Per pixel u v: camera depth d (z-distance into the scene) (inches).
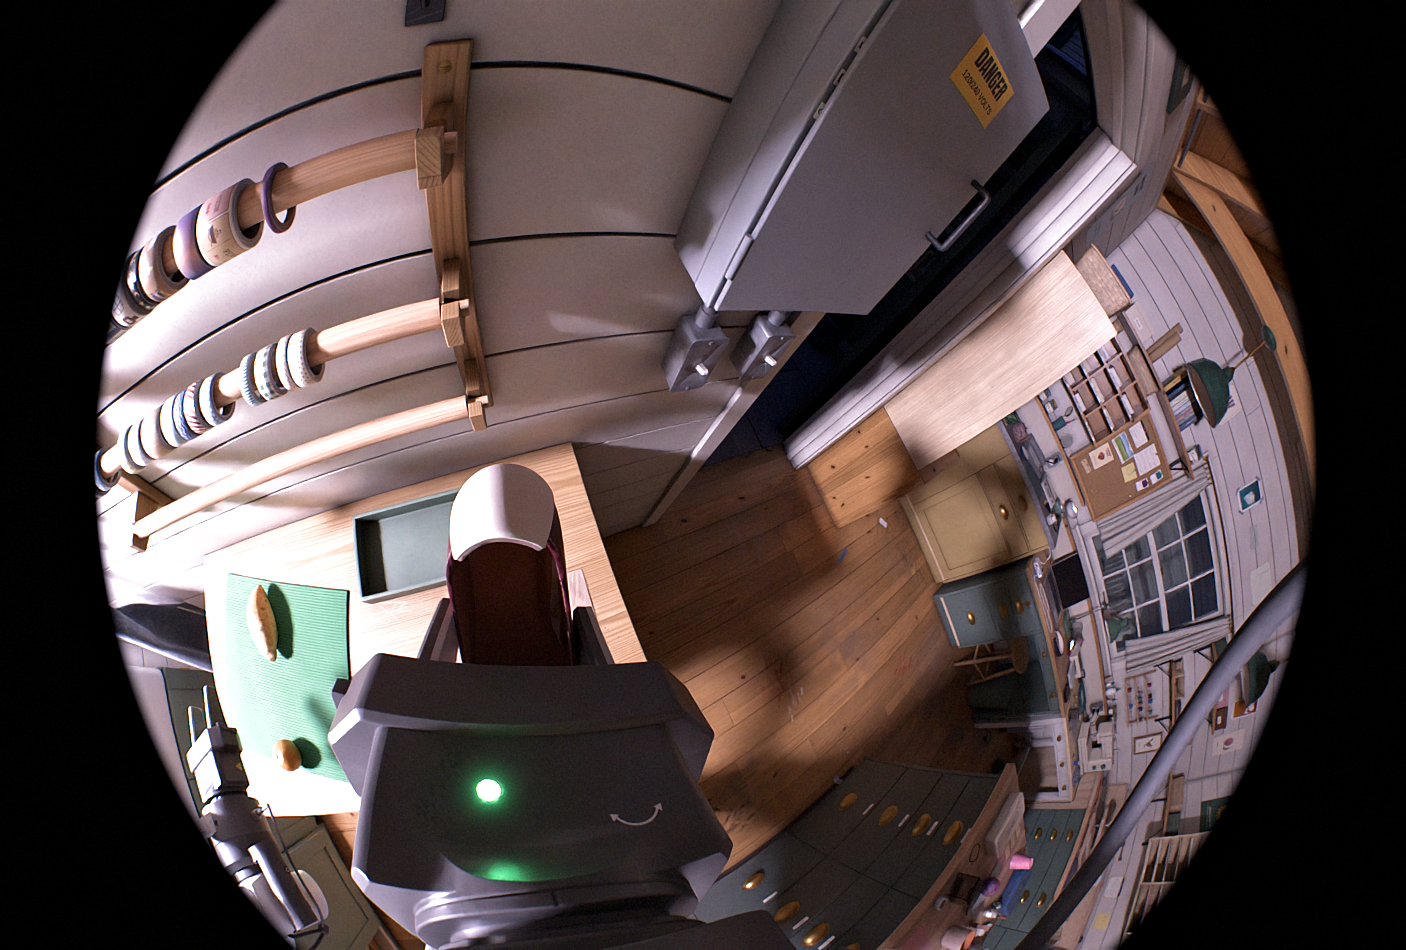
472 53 3.86
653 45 5.67
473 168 6.68
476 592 6.36
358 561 13.59
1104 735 35.62
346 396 10.03
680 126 8.37
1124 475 43.62
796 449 74.09
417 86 3.75
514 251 9.88
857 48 4.47
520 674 3.28
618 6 4.31
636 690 3.61
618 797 2.29
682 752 3.57
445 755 2.01
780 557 66.35
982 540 67.38
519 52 4.47
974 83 4.93
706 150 9.50
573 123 7.01
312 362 5.72
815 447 69.97
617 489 36.96
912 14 3.26
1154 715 28.26
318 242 5.03
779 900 25.99
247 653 7.54
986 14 2.66
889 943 12.61
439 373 12.51
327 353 5.93
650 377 21.06
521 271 10.73
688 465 38.51
